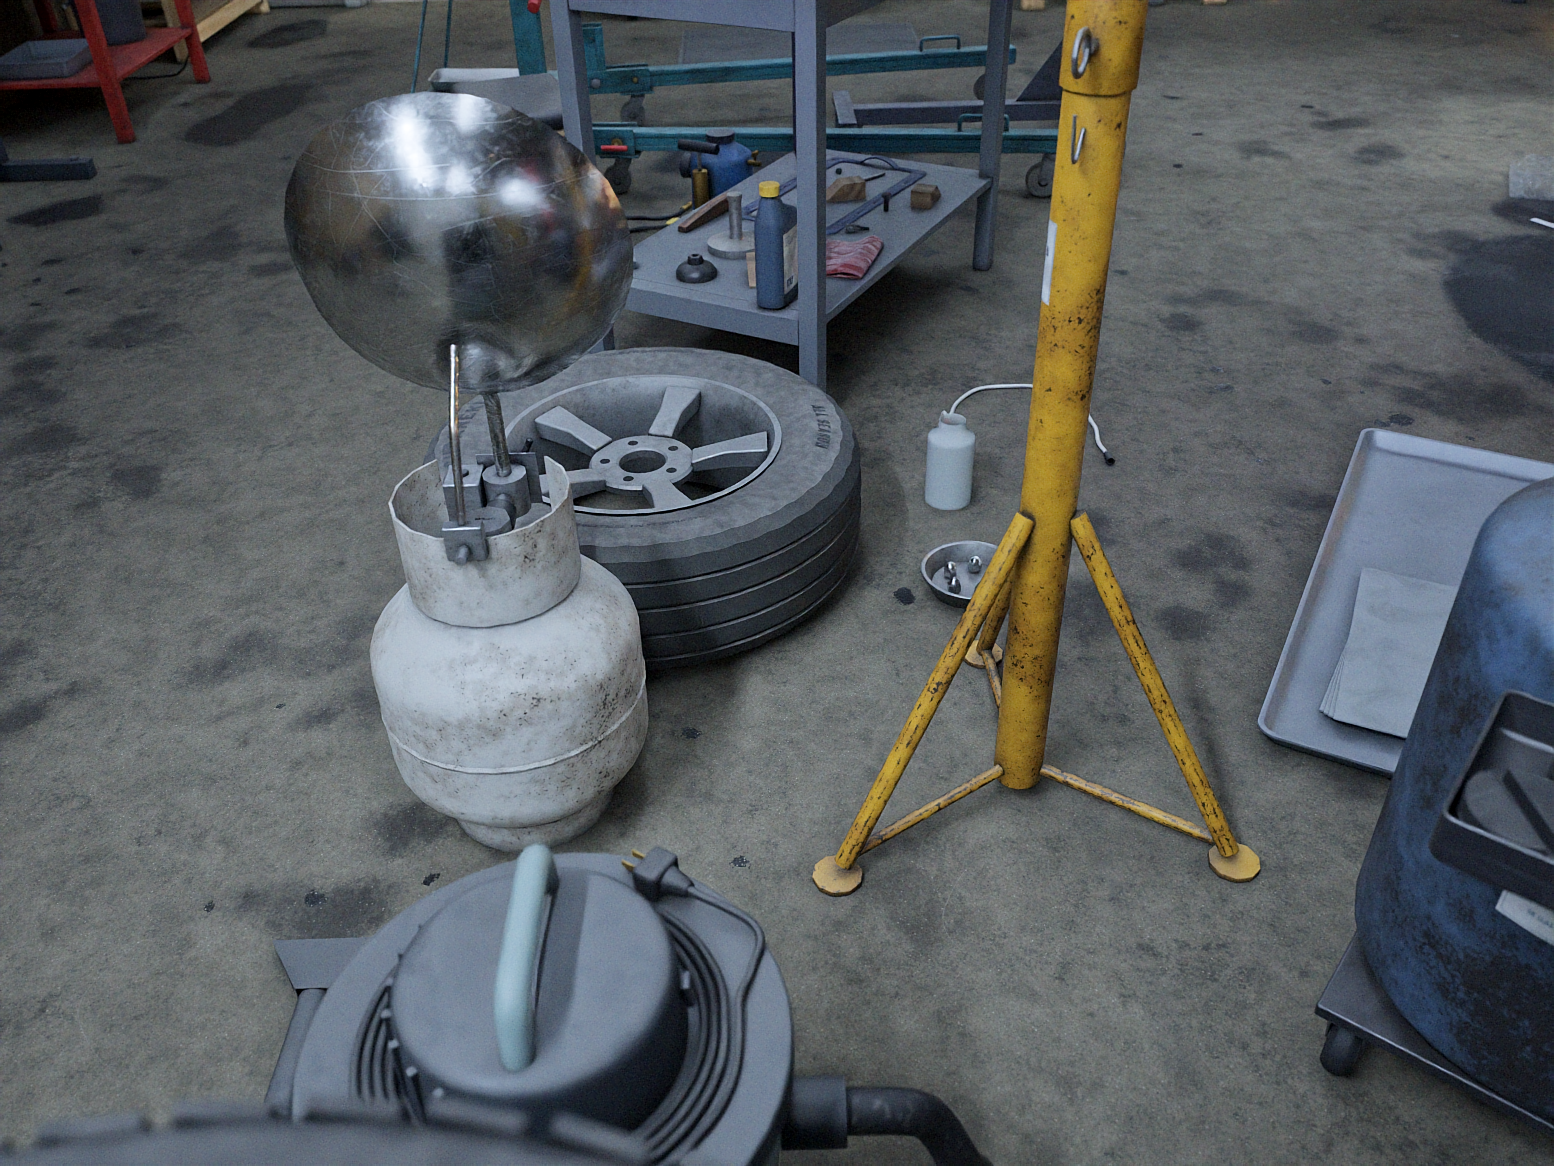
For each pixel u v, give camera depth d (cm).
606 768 148.7
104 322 290.3
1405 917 114.5
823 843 156.9
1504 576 99.0
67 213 350.9
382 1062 88.5
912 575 202.5
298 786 167.2
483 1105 79.3
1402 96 411.8
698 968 94.2
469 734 138.8
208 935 147.6
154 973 143.5
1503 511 105.8
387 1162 33.8
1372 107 402.7
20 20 445.9
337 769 169.6
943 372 259.9
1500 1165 121.7
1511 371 254.4
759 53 475.7
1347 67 441.8
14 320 292.4
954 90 430.0
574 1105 80.1
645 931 88.2
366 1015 91.4
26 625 197.3
